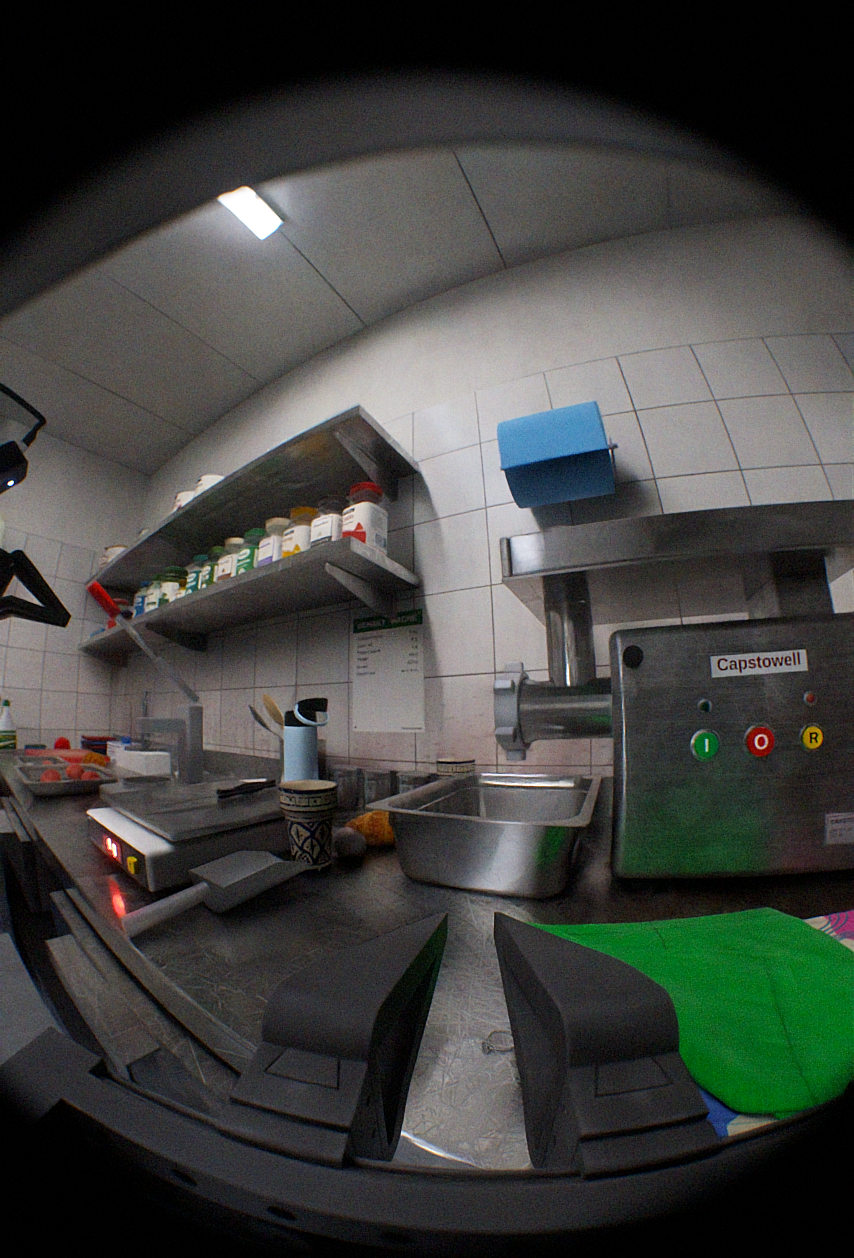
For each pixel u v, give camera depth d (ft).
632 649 1.196
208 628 4.258
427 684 3.032
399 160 1.882
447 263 3.052
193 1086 0.532
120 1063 0.524
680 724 1.165
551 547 1.340
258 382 4.711
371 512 2.711
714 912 0.937
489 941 1.001
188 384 4.451
